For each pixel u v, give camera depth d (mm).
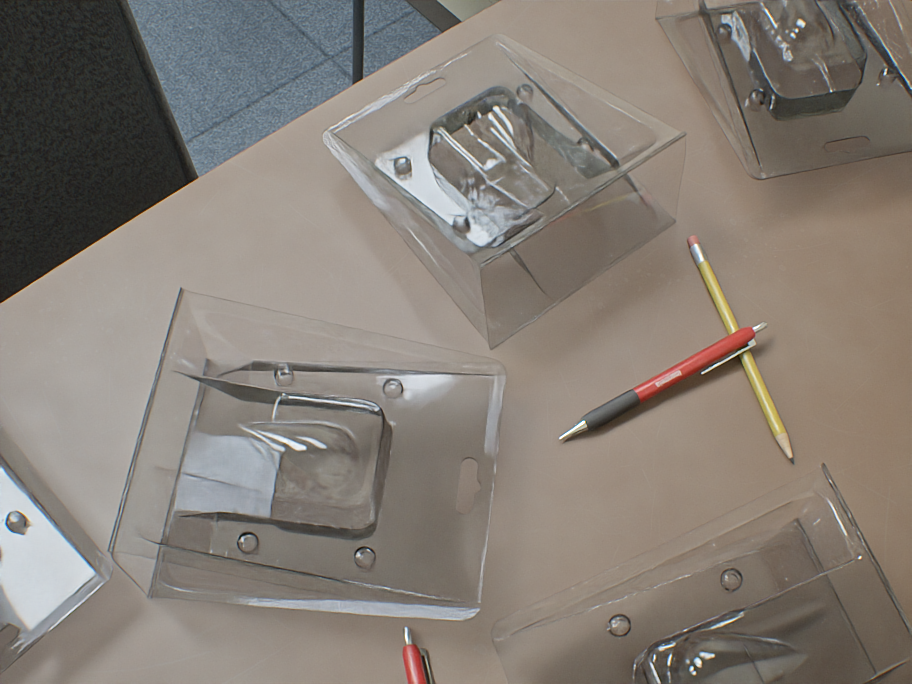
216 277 659
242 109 1714
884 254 652
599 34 751
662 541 566
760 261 652
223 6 1838
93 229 877
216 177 698
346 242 668
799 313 632
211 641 547
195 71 1761
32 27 714
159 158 867
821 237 659
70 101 777
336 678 536
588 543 567
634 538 567
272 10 1827
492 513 577
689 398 607
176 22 1824
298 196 688
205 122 1703
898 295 636
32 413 616
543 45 747
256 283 656
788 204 672
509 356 625
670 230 665
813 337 624
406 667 530
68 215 850
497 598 554
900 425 594
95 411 616
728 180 683
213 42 1794
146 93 820
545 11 764
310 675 537
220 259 666
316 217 679
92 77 772
